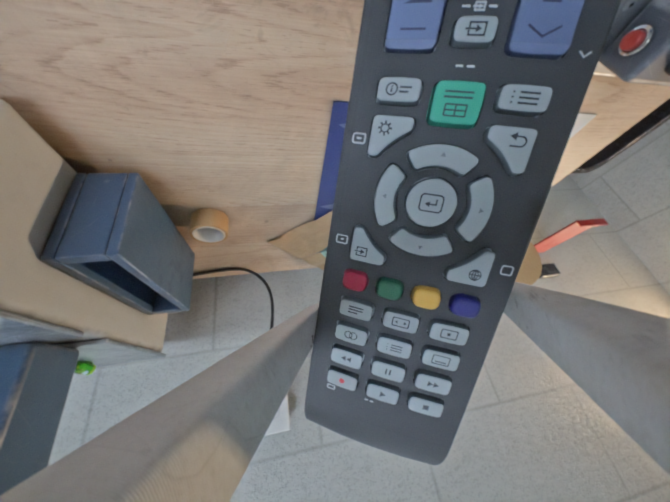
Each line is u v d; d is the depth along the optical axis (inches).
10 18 6.55
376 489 17.85
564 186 38.81
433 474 18.76
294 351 2.86
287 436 18.58
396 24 2.24
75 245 8.55
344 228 2.85
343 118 10.60
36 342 9.26
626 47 8.76
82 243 8.62
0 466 7.73
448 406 3.04
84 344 10.92
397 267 2.77
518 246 2.46
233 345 21.04
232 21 7.33
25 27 6.74
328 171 13.17
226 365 2.30
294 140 11.25
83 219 9.05
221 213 14.54
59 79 7.86
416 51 2.27
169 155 10.87
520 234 2.43
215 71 8.37
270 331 3.08
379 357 3.09
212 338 21.07
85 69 7.75
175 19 7.09
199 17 7.14
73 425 17.15
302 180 13.55
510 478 19.34
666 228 30.88
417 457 3.40
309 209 15.92
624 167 34.13
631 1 8.35
